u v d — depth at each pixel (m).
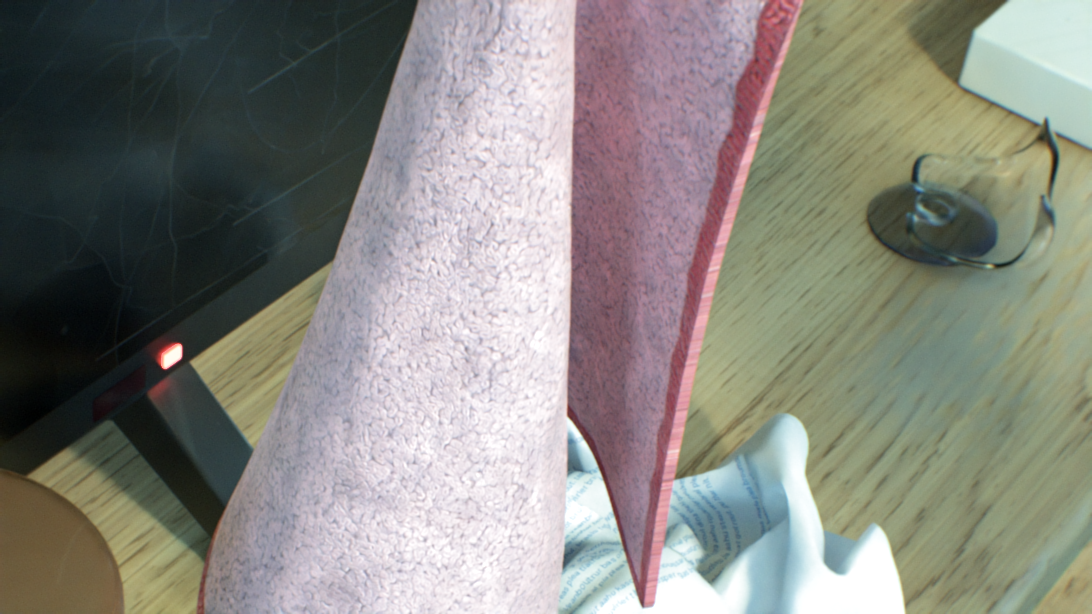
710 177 0.428
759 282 0.857
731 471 0.739
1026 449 0.811
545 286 0.428
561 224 0.424
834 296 0.856
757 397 0.816
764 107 0.412
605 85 0.454
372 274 0.433
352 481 0.450
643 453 0.490
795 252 0.870
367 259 0.434
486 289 0.424
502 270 0.422
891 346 0.840
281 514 0.466
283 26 0.669
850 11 0.978
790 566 0.707
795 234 0.877
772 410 0.812
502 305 0.426
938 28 0.976
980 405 0.824
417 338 0.432
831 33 0.966
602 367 0.510
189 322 0.708
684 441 0.798
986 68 0.936
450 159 0.415
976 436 0.813
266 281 0.731
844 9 0.979
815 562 0.701
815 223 0.883
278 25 0.667
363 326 0.438
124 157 0.641
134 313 0.681
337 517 0.455
